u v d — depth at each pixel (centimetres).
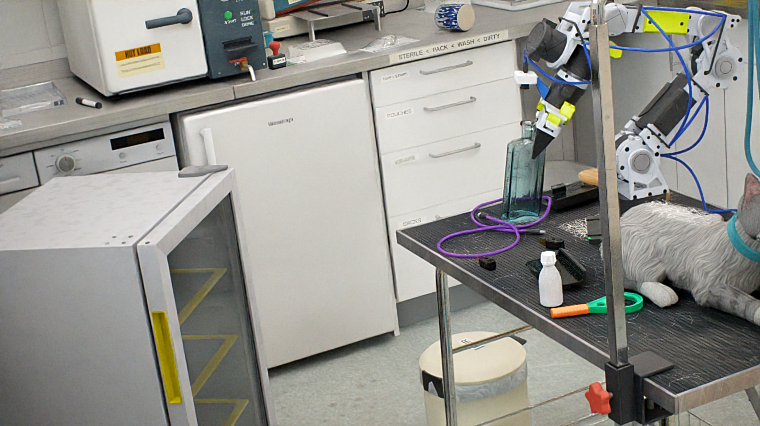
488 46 376.7
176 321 245.7
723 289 192.3
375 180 368.5
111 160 339.8
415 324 396.8
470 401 278.7
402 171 374.6
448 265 231.5
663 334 191.9
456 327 390.9
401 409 343.8
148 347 245.5
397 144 371.6
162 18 331.9
